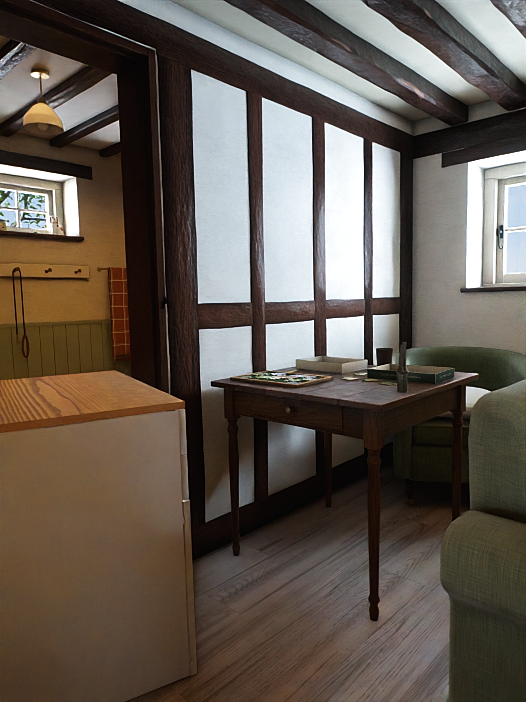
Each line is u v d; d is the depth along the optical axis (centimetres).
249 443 229.4
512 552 86.1
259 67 221.0
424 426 246.0
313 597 180.5
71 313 420.5
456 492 210.5
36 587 121.8
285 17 184.0
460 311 312.2
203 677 143.3
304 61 237.3
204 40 198.6
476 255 317.2
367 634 160.0
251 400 196.6
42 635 123.3
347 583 188.8
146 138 185.8
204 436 209.8
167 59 186.8
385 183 302.5
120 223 448.9
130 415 129.8
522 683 89.3
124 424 129.2
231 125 211.8
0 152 374.3
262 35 212.7
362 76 233.9
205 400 209.2
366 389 177.9
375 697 134.7
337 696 135.4
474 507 106.7
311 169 251.4
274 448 242.0
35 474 119.8
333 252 268.2
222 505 219.2
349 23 204.4
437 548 213.4
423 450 247.8
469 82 243.1
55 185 431.1
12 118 348.1
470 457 107.3
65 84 295.7
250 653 152.6
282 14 182.3
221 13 196.1
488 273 323.3
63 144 398.2
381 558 206.3
